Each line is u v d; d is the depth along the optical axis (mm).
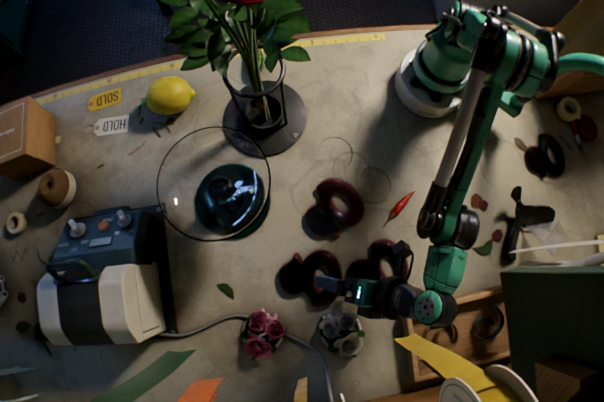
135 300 471
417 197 609
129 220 528
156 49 1679
